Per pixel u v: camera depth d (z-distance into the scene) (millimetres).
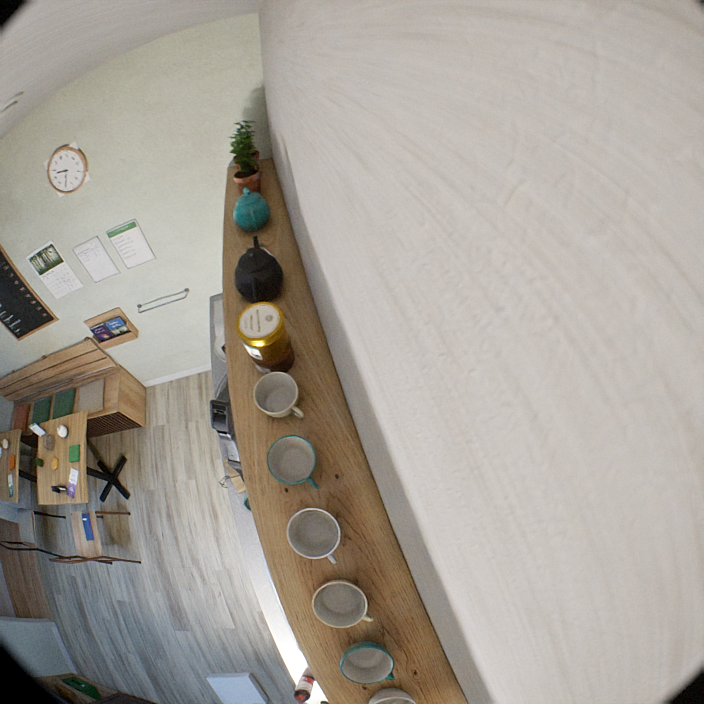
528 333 75
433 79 73
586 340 55
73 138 676
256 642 1253
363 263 219
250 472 495
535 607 78
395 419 246
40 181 697
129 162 959
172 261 1538
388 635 330
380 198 152
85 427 1408
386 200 145
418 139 97
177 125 946
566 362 63
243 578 1569
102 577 1243
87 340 1613
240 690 879
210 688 854
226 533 1759
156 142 958
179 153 1063
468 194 82
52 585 904
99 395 1793
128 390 2044
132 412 2012
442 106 76
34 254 939
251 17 655
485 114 61
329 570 403
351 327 333
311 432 549
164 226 1337
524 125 51
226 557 1648
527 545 87
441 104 76
